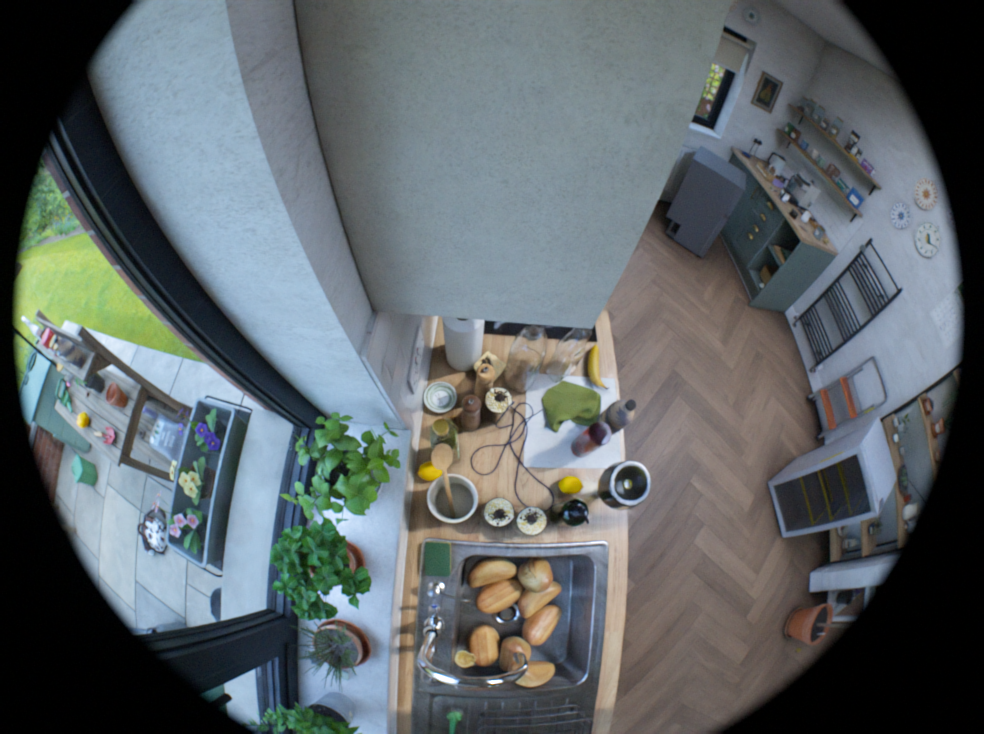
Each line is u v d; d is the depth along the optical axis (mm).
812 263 1910
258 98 159
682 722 628
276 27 142
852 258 1580
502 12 167
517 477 856
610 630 590
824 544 1203
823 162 1674
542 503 816
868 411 1263
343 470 609
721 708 614
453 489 821
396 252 382
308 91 217
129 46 74
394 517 632
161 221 228
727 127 2374
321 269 313
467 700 460
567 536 762
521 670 354
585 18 164
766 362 2151
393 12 165
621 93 211
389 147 268
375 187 305
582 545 743
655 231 2921
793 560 1207
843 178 1546
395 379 626
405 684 476
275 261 285
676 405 1940
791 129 1990
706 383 2036
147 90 113
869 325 1395
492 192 307
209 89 134
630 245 348
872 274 1358
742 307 2469
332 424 526
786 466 1641
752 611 1060
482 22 175
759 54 1625
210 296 342
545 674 521
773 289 2253
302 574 415
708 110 3447
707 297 2495
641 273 2581
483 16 170
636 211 309
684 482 1648
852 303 1598
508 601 720
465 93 225
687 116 215
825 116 1553
